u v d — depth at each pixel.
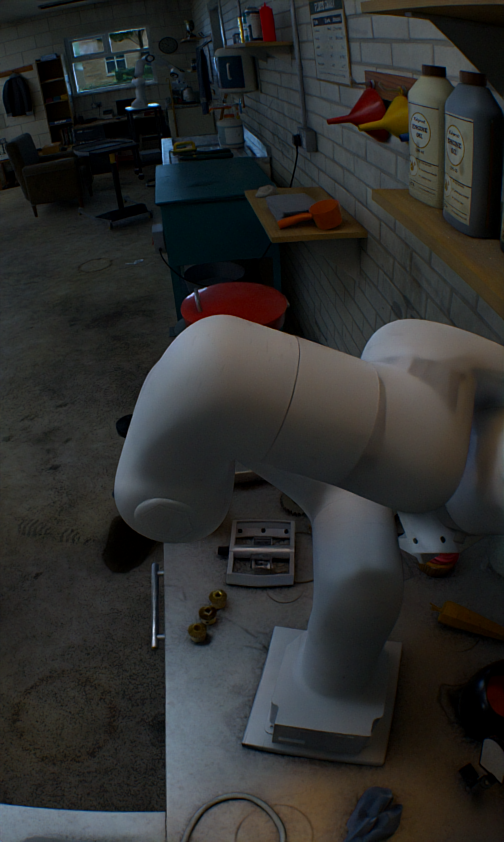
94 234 4.737
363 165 1.394
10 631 1.705
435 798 0.447
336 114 1.509
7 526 2.096
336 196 1.734
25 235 5.081
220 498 0.340
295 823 0.467
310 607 0.701
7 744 1.371
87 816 0.505
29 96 6.495
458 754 0.483
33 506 2.167
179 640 0.693
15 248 4.800
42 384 2.871
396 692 0.574
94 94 6.654
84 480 2.250
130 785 1.245
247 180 2.302
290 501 0.849
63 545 1.986
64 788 1.249
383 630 0.405
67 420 2.590
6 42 6.062
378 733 0.523
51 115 6.813
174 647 0.686
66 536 2.020
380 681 0.510
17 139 5.114
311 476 0.311
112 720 1.417
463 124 0.528
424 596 0.675
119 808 1.190
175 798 0.516
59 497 2.190
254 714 0.576
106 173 6.863
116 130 6.939
